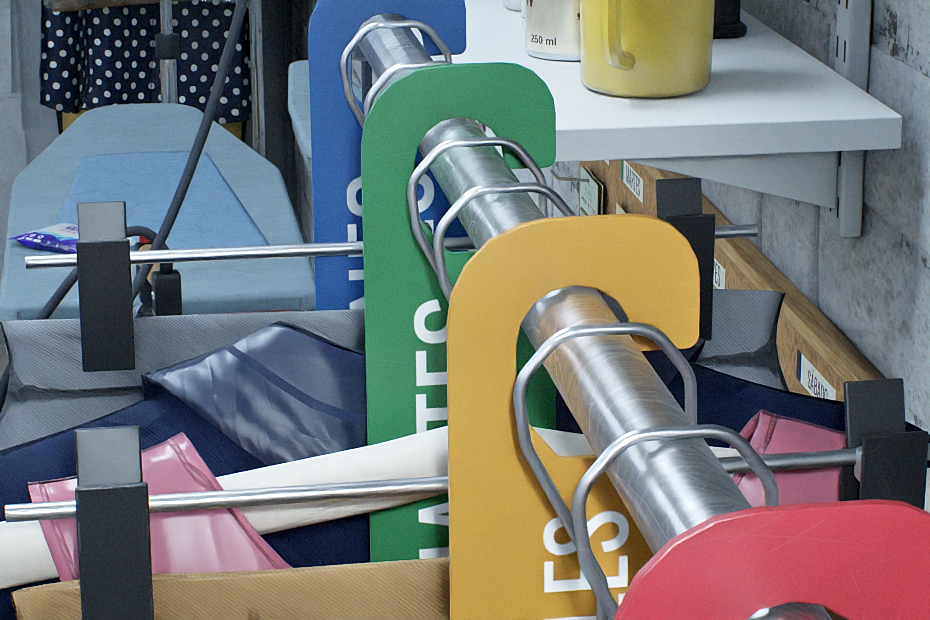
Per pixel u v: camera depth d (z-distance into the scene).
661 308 0.698
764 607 0.480
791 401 1.054
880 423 0.856
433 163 0.889
